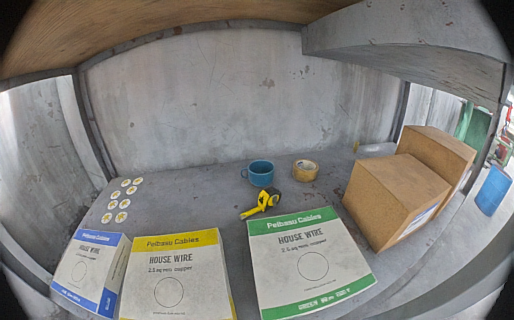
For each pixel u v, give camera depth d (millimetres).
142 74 483
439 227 292
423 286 264
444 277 236
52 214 305
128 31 302
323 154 785
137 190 568
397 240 293
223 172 676
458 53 64
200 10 325
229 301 213
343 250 282
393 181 302
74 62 279
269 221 374
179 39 454
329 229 337
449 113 1027
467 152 241
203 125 661
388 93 745
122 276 250
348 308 206
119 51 381
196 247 309
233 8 346
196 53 501
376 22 178
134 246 287
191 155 720
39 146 263
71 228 408
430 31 88
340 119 780
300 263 272
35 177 234
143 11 227
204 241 324
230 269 317
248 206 500
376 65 444
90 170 609
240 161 753
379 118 829
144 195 542
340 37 295
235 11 370
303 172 575
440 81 267
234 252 358
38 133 252
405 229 262
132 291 191
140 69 470
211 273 258
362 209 376
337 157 753
